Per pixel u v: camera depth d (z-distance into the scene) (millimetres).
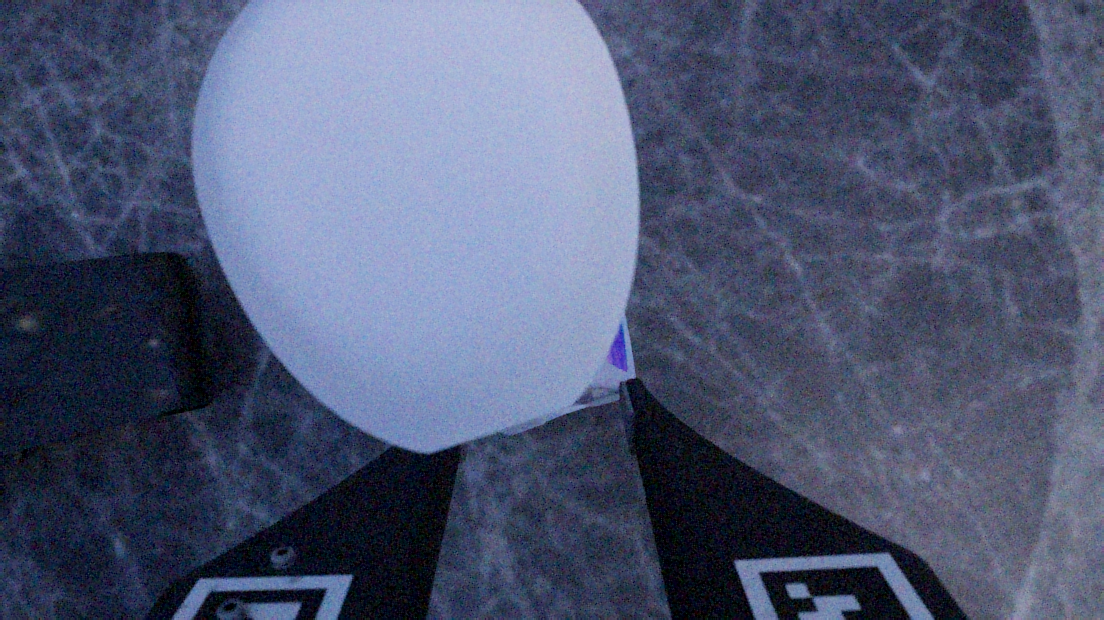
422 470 111
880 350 214
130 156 227
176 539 219
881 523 211
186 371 202
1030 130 216
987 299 213
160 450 221
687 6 222
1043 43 217
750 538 88
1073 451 210
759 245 217
